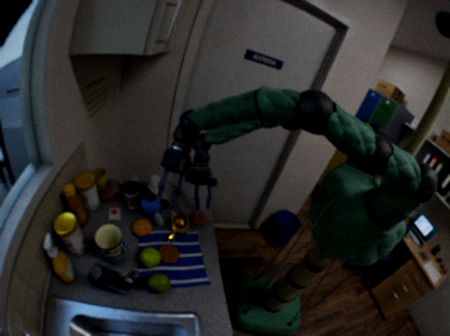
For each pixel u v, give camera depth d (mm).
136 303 443
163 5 343
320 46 1095
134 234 612
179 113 1116
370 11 862
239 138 1454
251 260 1782
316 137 1526
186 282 564
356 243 631
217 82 1132
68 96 398
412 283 1427
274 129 1477
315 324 1436
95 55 473
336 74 1189
